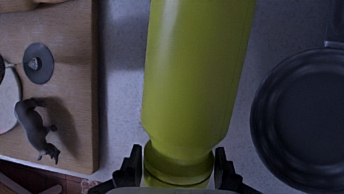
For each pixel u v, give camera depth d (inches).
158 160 10.32
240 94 19.34
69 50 21.96
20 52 23.53
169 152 9.82
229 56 8.24
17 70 23.88
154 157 10.45
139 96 21.67
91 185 68.35
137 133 22.13
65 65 22.25
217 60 8.14
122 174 9.45
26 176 74.83
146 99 9.45
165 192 8.16
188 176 10.09
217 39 7.86
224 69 8.36
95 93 22.30
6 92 24.17
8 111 24.38
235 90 9.22
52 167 25.25
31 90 23.66
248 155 19.70
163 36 8.19
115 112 22.49
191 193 8.14
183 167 10.13
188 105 8.66
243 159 19.84
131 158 10.09
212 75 8.31
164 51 8.31
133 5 20.88
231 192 8.26
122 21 21.31
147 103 9.43
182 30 7.82
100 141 23.27
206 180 10.70
